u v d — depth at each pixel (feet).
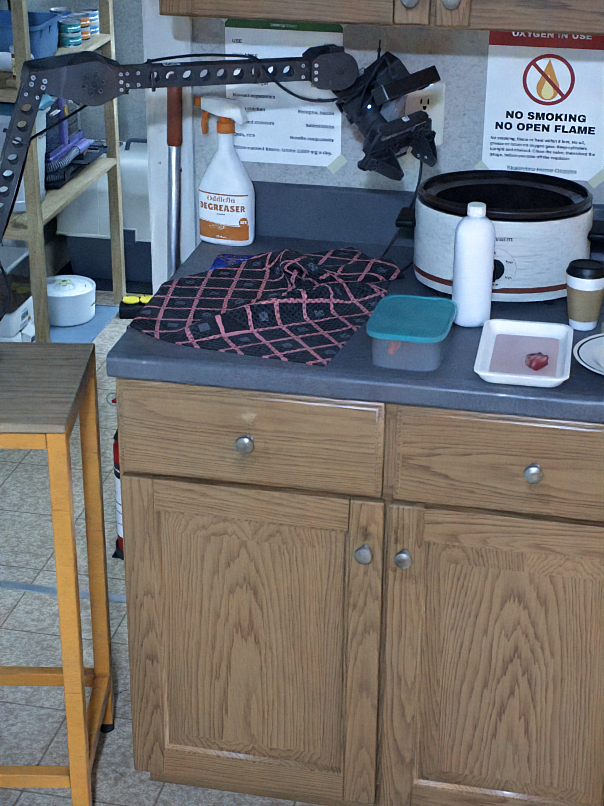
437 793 8.496
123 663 10.486
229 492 7.978
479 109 8.922
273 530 8.044
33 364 8.458
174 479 8.042
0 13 14.584
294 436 7.758
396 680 8.242
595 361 7.603
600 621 7.828
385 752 8.456
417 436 7.610
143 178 16.750
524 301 8.327
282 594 8.175
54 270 17.583
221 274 8.796
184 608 8.349
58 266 17.699
